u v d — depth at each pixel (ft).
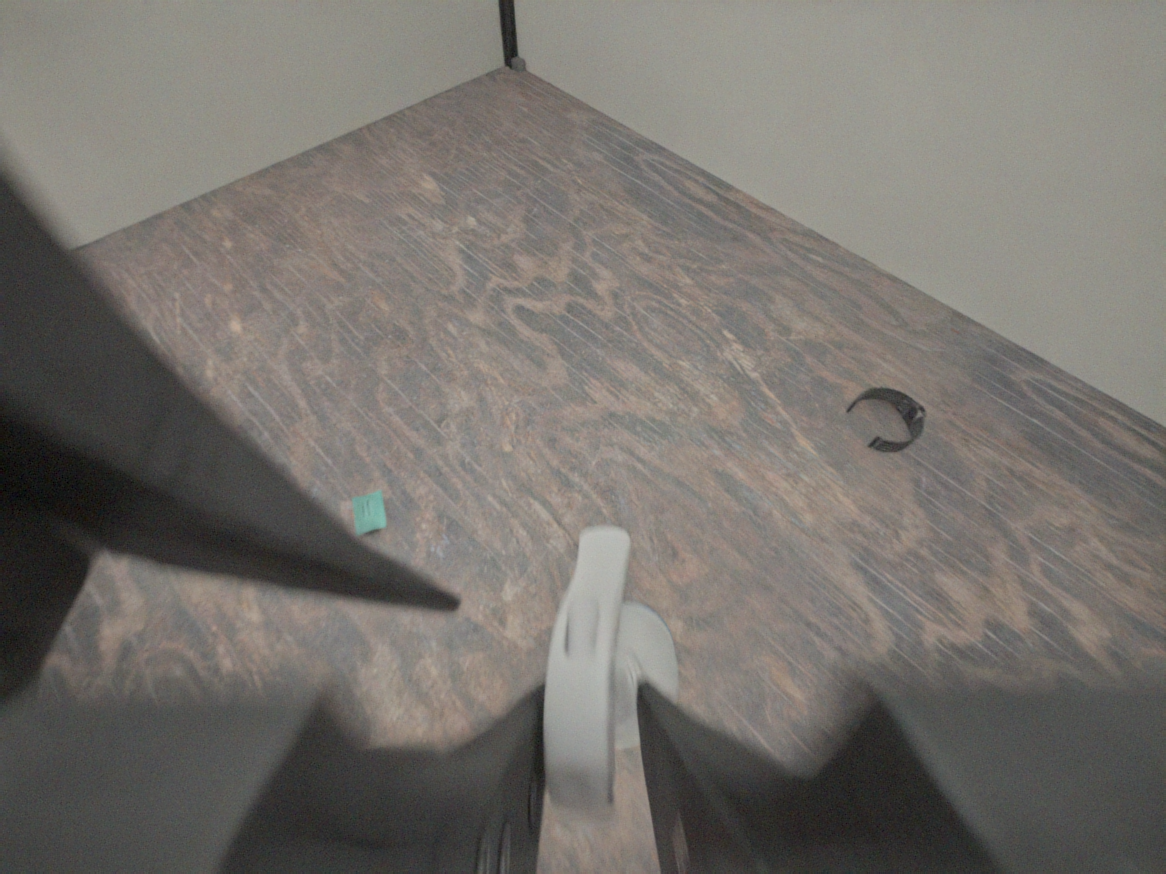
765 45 1.959
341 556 0.306
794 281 2.116
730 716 1.295
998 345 1.963
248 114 2.239
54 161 1.899
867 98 1.824
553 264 2.132
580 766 0.315
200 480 0.236
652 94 2.454
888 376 1.871
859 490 1.630
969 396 1.834
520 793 0.273
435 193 2.356
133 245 2.126
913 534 1.559
